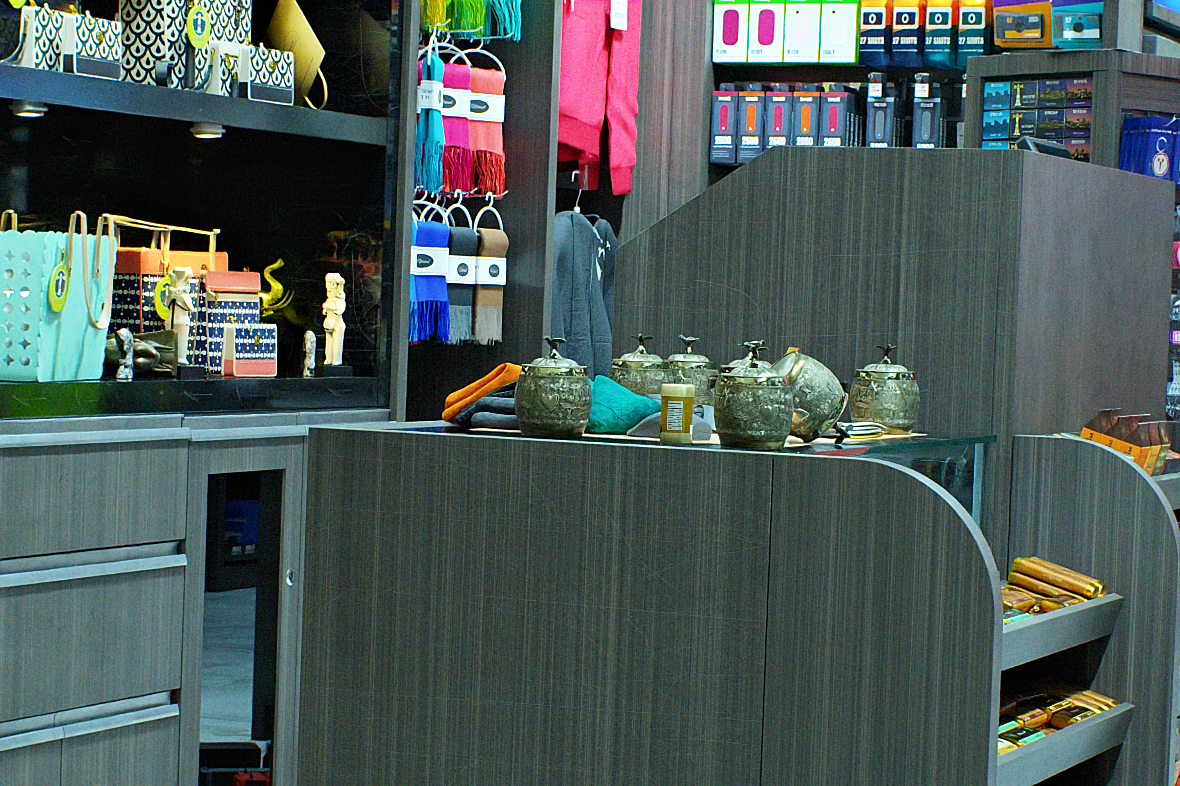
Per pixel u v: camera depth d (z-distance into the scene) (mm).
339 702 3660
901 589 3368
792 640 3422
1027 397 4269
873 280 4287
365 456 3641
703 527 3464
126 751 5062
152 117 5110
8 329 4833
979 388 4225
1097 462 4158
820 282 4319
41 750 4834
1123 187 4704
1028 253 4239
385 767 3636
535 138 6480
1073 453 4172
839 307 4308
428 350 6591
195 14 5385
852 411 4074
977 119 5375
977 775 3335
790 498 3420
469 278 6324
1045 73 5249
